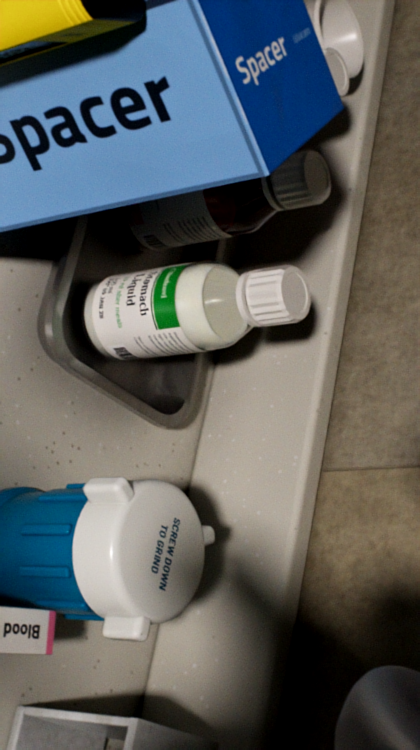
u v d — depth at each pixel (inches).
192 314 20.12
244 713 20.70
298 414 23.32
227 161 14.83
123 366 22.59
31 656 19.79
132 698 21.89
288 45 15.44
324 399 23.50
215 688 21.28
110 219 22.71
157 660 22.29
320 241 25.28
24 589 18.26
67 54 14.94
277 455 23.11
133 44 14.43
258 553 22.22
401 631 20.72
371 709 6.05
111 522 17.19
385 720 5.92
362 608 21.37
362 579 21.67
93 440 21.73
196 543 18.69
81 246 21.90
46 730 19.61
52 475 20.70
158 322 20.47
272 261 25.78
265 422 23.68
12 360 20.15
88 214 20.89
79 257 21.82
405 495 22.04
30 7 13.32
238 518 22.88
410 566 21.25
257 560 22.16
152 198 15.70
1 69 15.54
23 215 16.91
